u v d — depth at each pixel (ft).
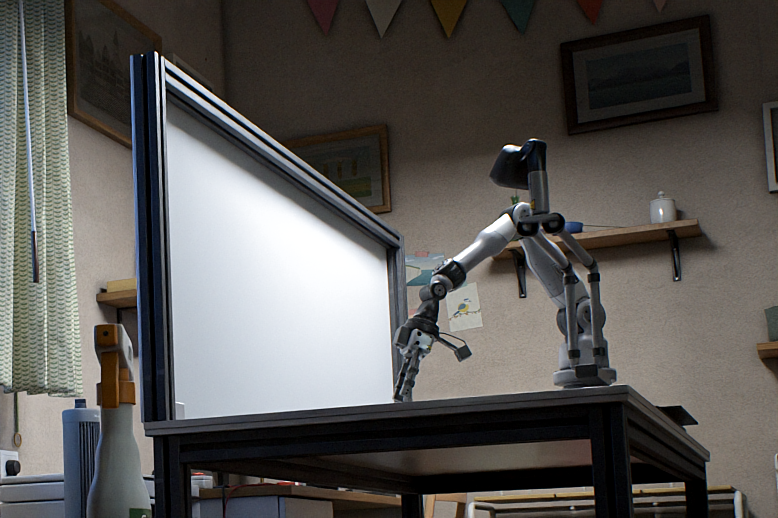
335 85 15.646
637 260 14.033
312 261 10.204
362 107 15.480
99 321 12.867
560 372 8.931
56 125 11.041
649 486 13.782
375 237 11.608
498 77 14.834
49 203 10.966
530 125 14.636
